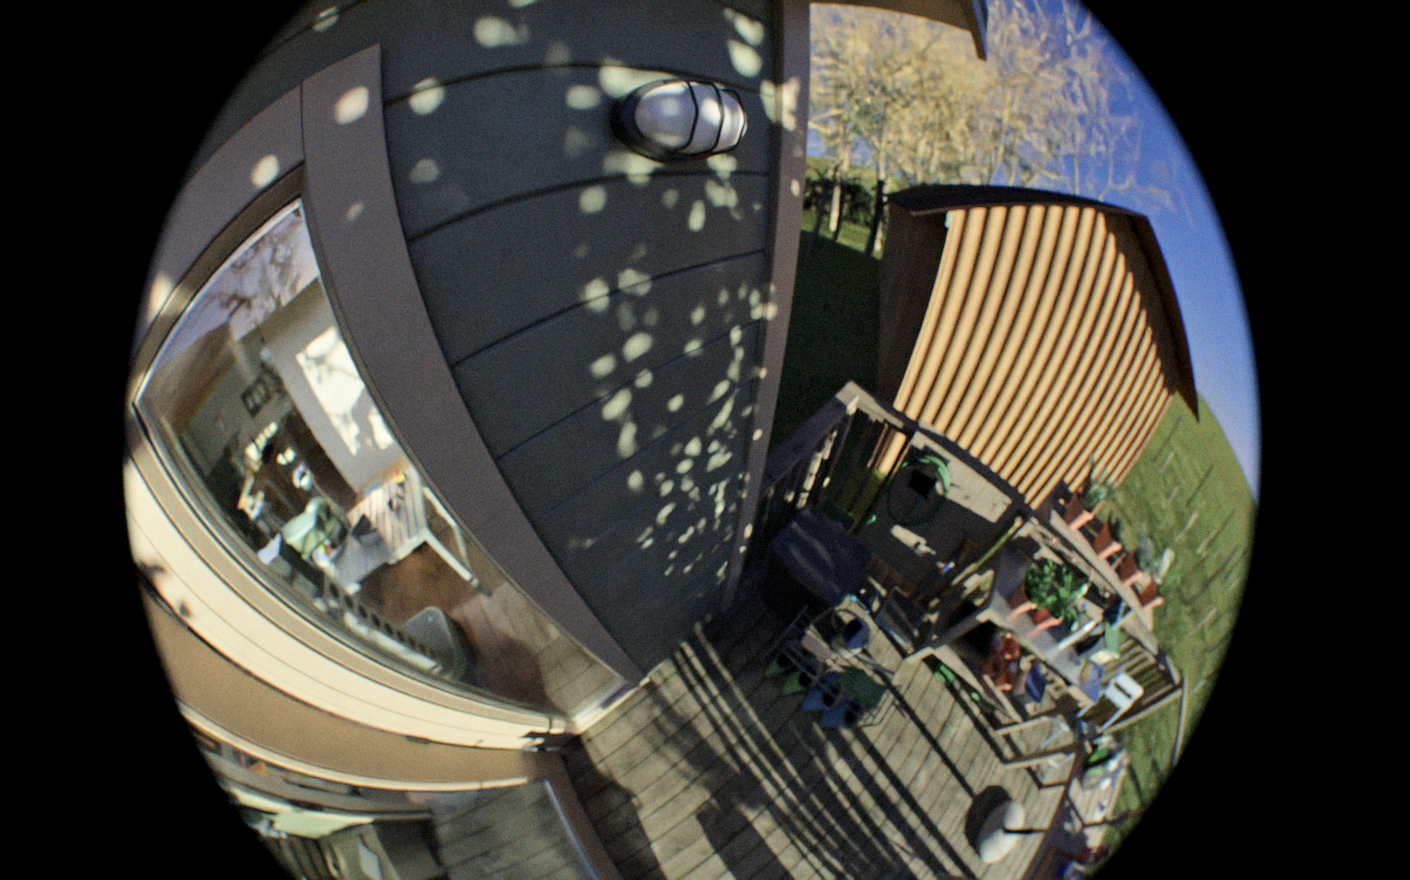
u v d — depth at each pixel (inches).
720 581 57.07
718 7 8.17
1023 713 32.95
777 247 21.62
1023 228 38.90
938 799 32.56
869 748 46.63
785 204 19.69
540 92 7.68
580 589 27.08
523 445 16.61
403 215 7.10
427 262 8.82
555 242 12.32
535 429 16.64
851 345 160.50
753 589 75.31
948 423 79.40
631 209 13.83
